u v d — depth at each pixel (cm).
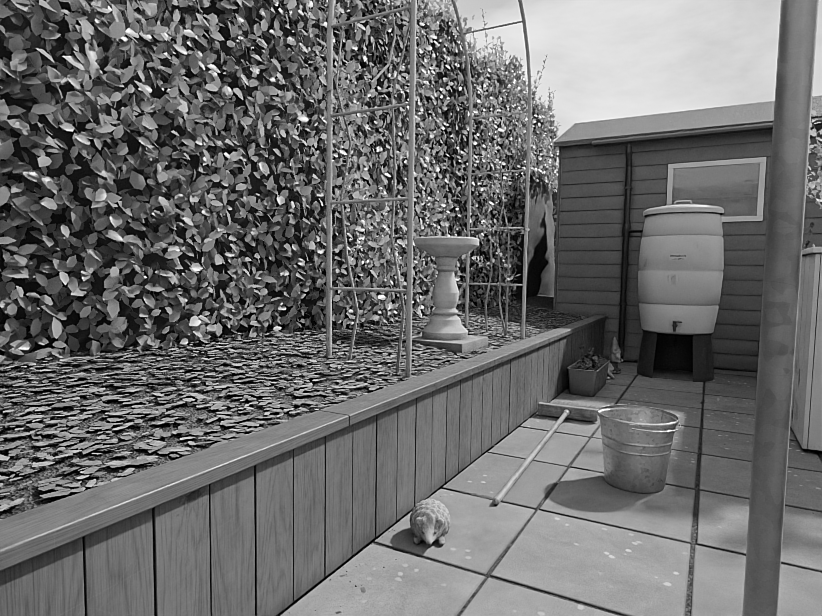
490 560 148.4
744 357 444.2
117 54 169.3
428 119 364.0
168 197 202.7
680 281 394.4
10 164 154.3
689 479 209.0
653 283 407.2
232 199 218.5
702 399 346.2
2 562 72.6
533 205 613.8
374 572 141.8
